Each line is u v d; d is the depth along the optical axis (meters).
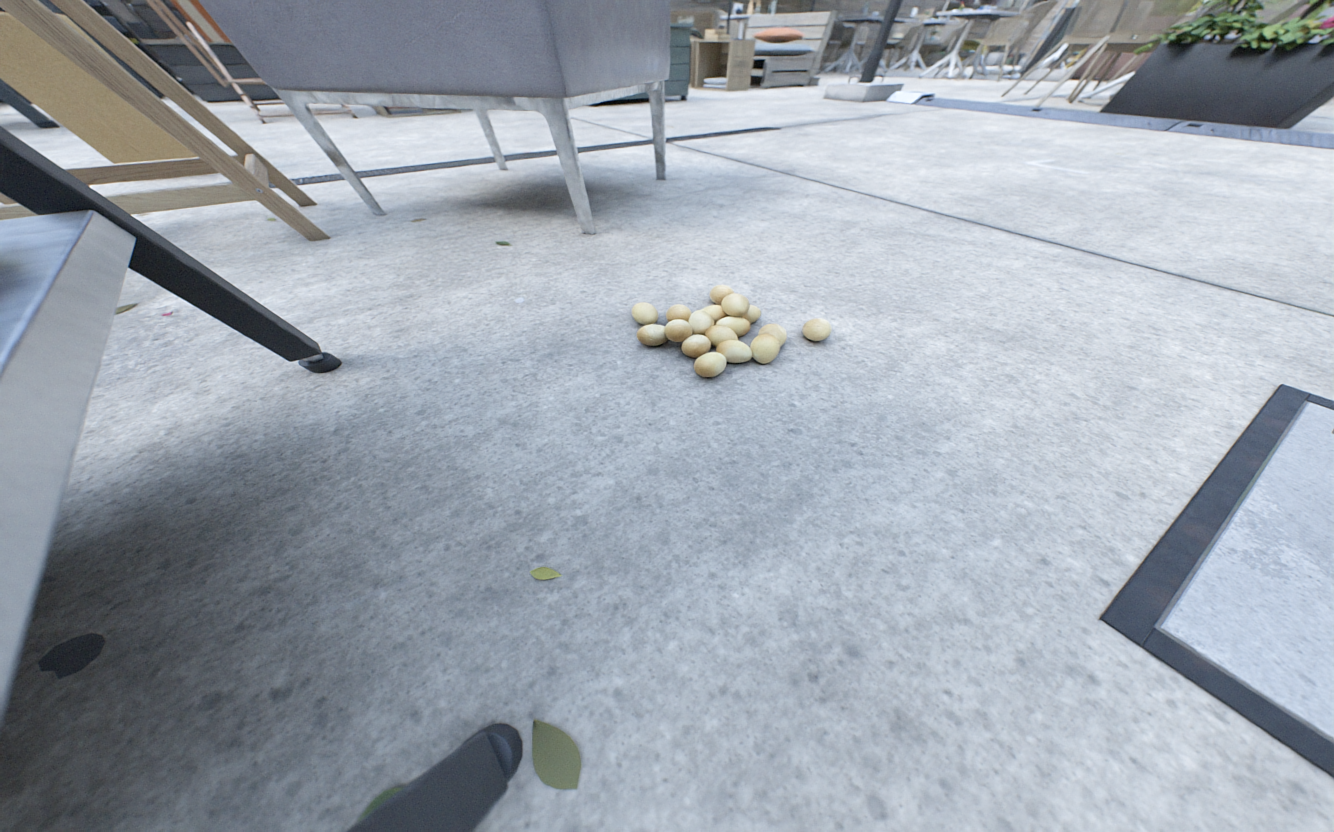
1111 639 0.276
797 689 0.254
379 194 1.099
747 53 3.488
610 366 0.510
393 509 0.352
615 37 0.684
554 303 0.635
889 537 0.333
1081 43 2.868
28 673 0.260
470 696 0.251
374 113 2.420
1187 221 0.943
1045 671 0.262
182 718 0.242
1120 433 0.423
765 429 0.427
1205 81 1.967
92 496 0.361
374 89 0.671
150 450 0.403
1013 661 0.266
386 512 0.350
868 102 2.968
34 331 0.171
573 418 0.439
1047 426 0.431
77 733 0.237
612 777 0.223
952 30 6.737
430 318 0.599
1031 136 1.843
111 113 1.080
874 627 0.281
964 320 0.598
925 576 0.308
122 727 0.239
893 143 1.701
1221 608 0.289
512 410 0.448
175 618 0.285
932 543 0.329
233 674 0.259
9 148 0.253
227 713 0.244
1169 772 0.225
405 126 2.031
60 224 0.263
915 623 0.283
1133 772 0.225
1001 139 1.781
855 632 0.279
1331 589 0.299
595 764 0.227
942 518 0.346
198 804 0.215
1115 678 0.259
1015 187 1.169
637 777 0.223
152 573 0.309
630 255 0.782
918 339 0.559
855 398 0.465
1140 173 1.303
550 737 0.234
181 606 0.291
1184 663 0.263
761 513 0.350
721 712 0.245
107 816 0.211
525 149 1.584
